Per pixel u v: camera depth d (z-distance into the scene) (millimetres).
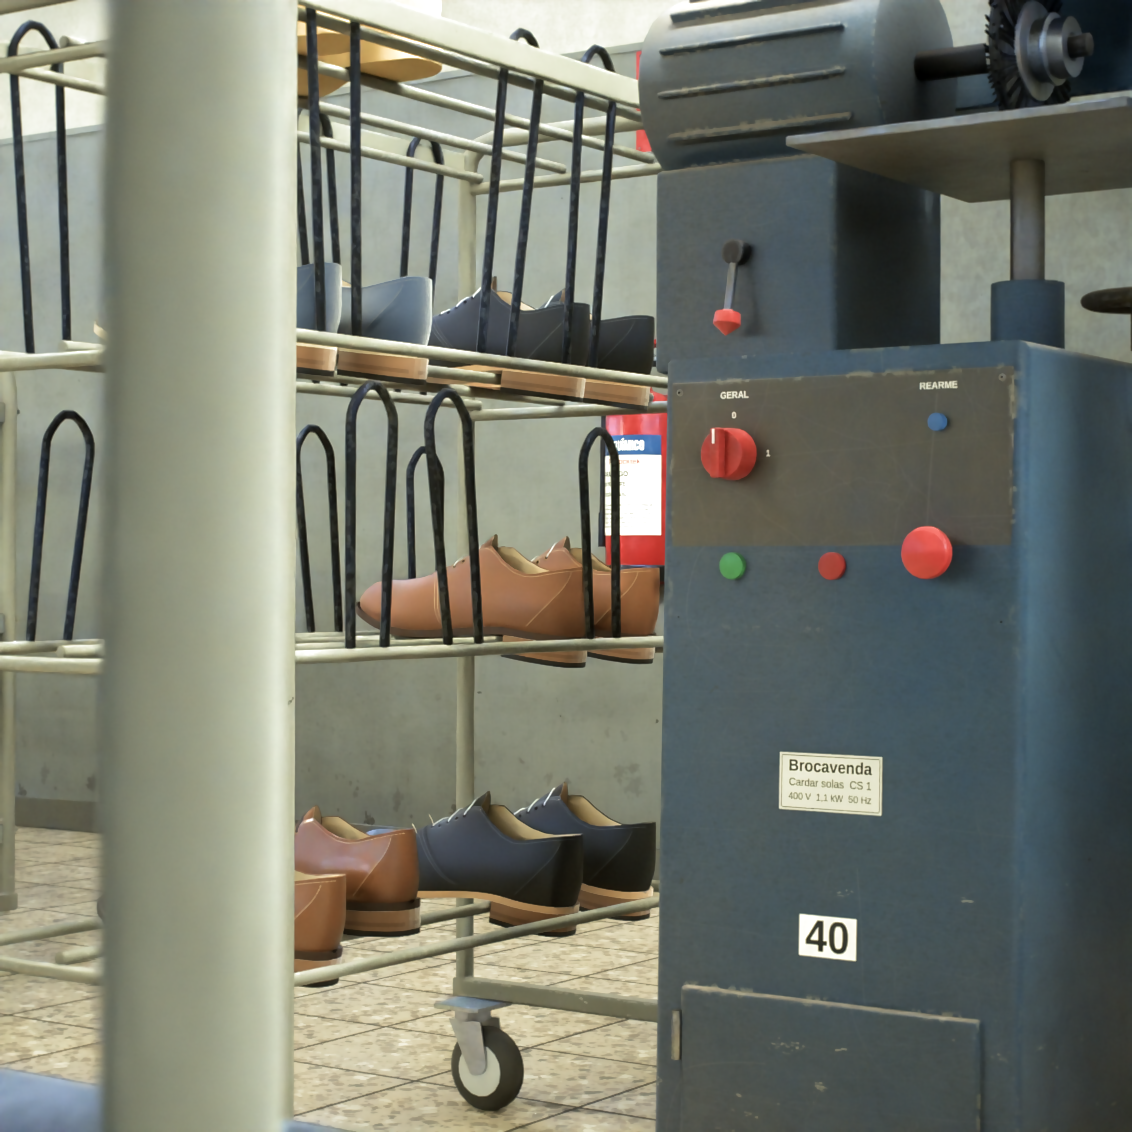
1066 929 1791
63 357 2086
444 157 2789
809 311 1959
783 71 1971
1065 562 1790
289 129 1937
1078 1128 1810
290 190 1937
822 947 1809
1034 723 1740
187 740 269
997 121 1713
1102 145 1807
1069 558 1797
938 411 1766
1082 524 1818
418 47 2117
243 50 273
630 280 4815
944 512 1763
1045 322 1851
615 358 2506
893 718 1782
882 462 1793
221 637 271
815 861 1816
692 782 1883
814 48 1954
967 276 2385
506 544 4991
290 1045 1935
